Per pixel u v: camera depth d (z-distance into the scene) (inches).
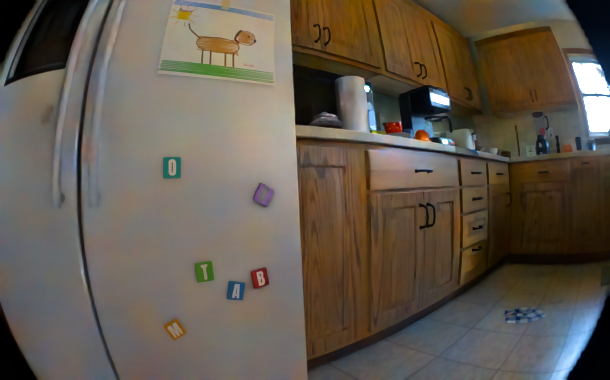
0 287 10.75
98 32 18.65
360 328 43.51
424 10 81.15
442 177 56.46
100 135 19.45
